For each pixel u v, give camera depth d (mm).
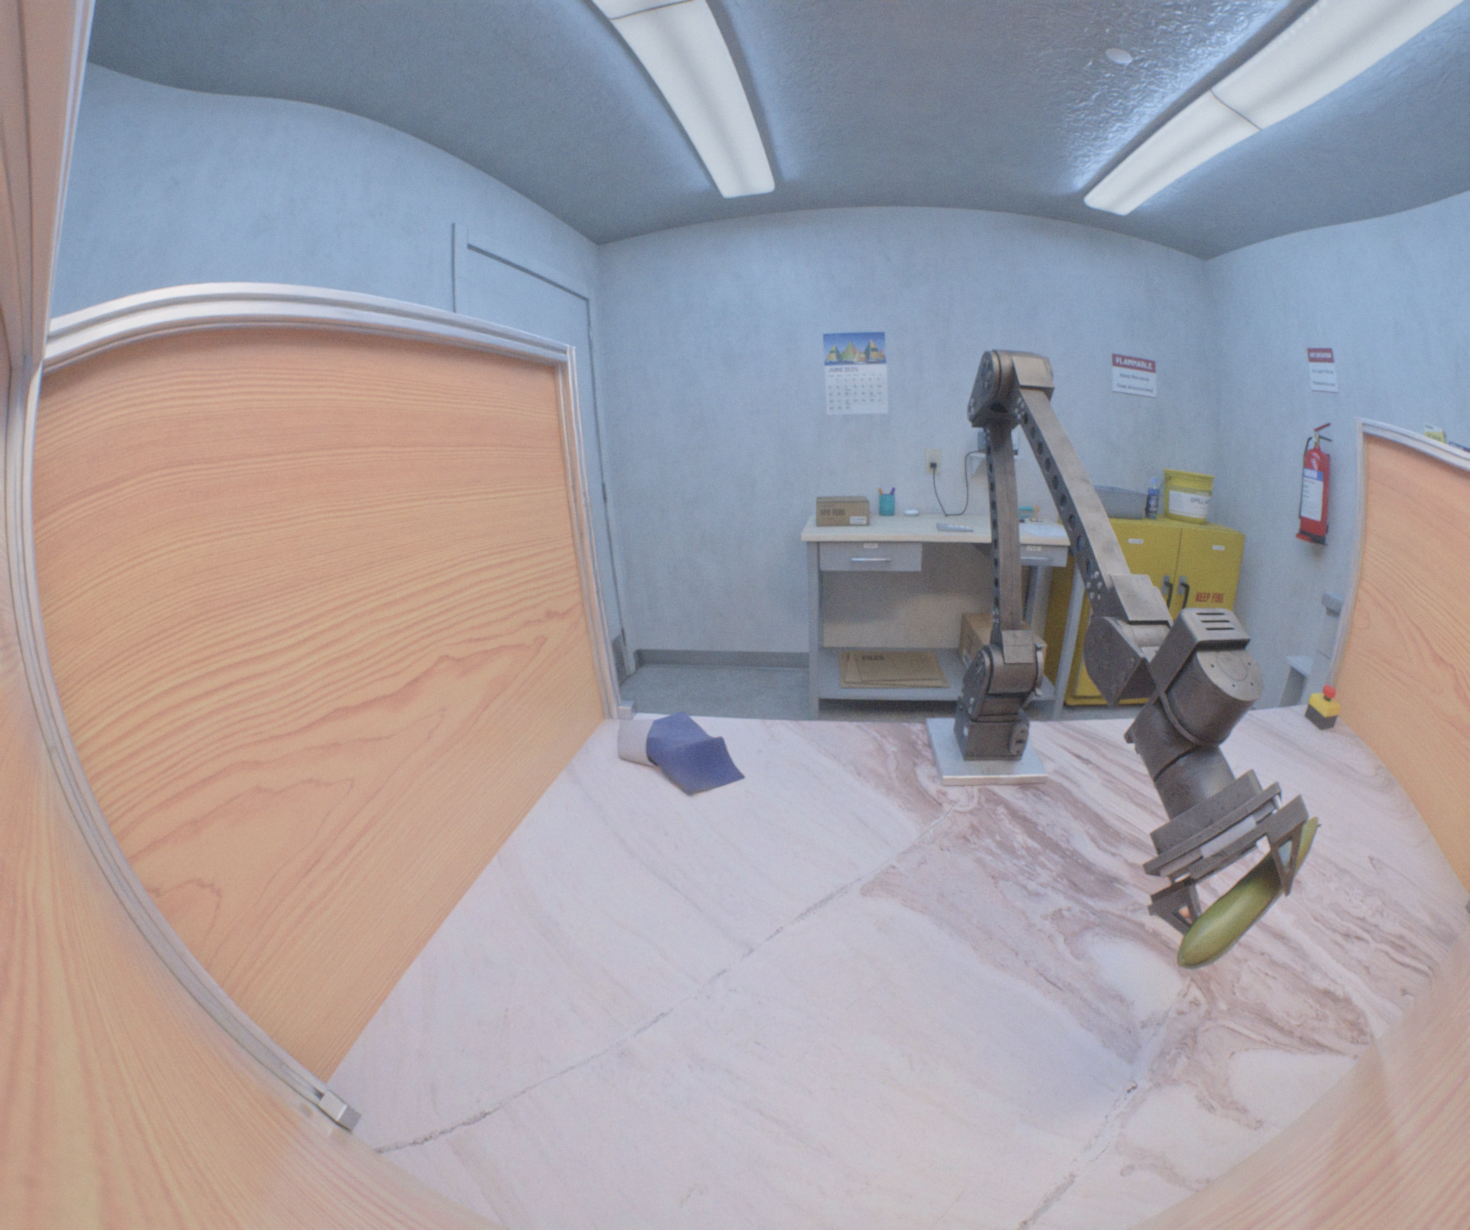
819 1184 213
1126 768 618
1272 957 241
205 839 201
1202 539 1592
